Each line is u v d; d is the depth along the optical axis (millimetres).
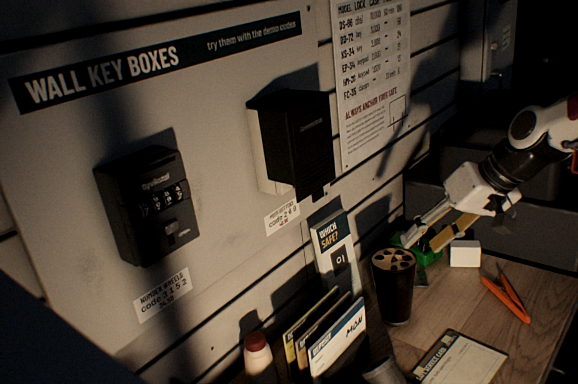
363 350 874
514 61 3062
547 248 1081
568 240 1043
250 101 782
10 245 558
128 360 720
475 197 731
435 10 1263
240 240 829
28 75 519
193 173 720
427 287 1065
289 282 999
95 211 611
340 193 1084
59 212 575
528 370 828
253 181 825
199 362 839
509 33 1502
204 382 858
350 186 1112
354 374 865
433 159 1361
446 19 1324
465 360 861
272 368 847
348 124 1043
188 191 641
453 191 757
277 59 812
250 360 827
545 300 981
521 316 935
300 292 1039
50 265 579
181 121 685
